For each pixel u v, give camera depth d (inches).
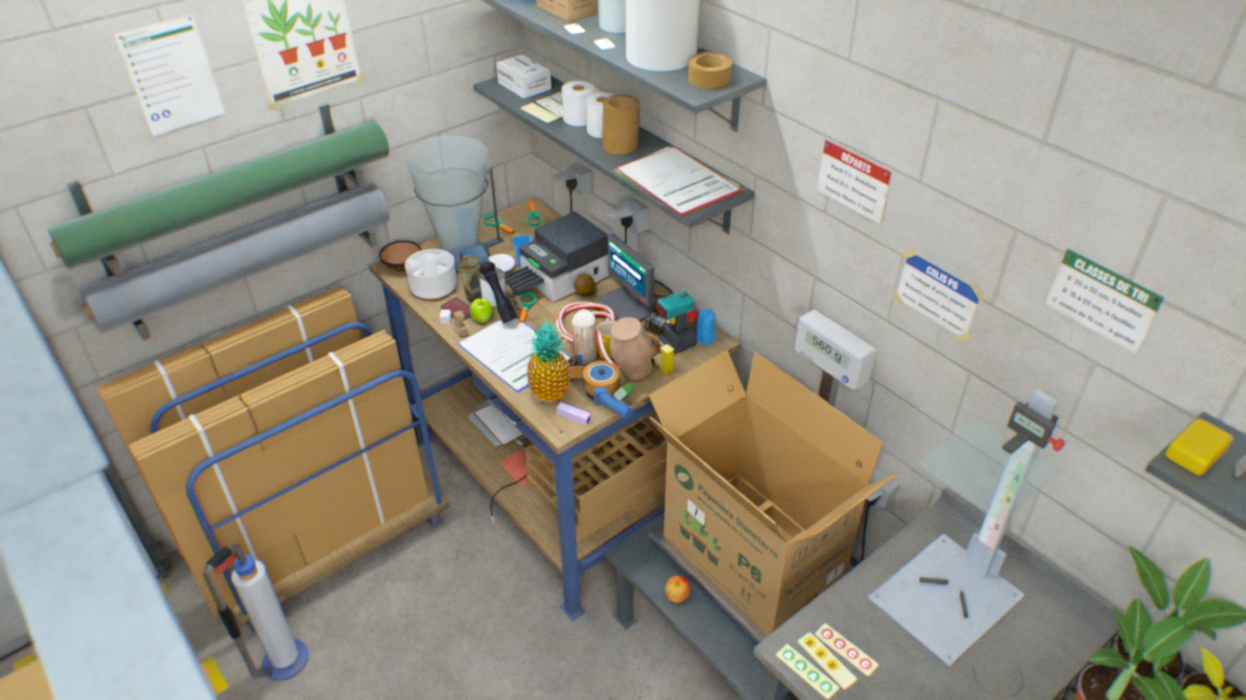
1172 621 74.09
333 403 113.67
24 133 96.20
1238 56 61.31
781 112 96.23
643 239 126.62
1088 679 79.04
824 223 98.01
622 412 105.69
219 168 111.24
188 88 104.25
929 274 89.61
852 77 87.11
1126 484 81.94
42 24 92.35
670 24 94.21
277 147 114.56
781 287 107.88
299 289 126.93
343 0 110.45
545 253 123.53
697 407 107.67
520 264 129.36
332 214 117.61
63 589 8.01
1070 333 80.06
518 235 135.92
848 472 102.00
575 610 127.23
